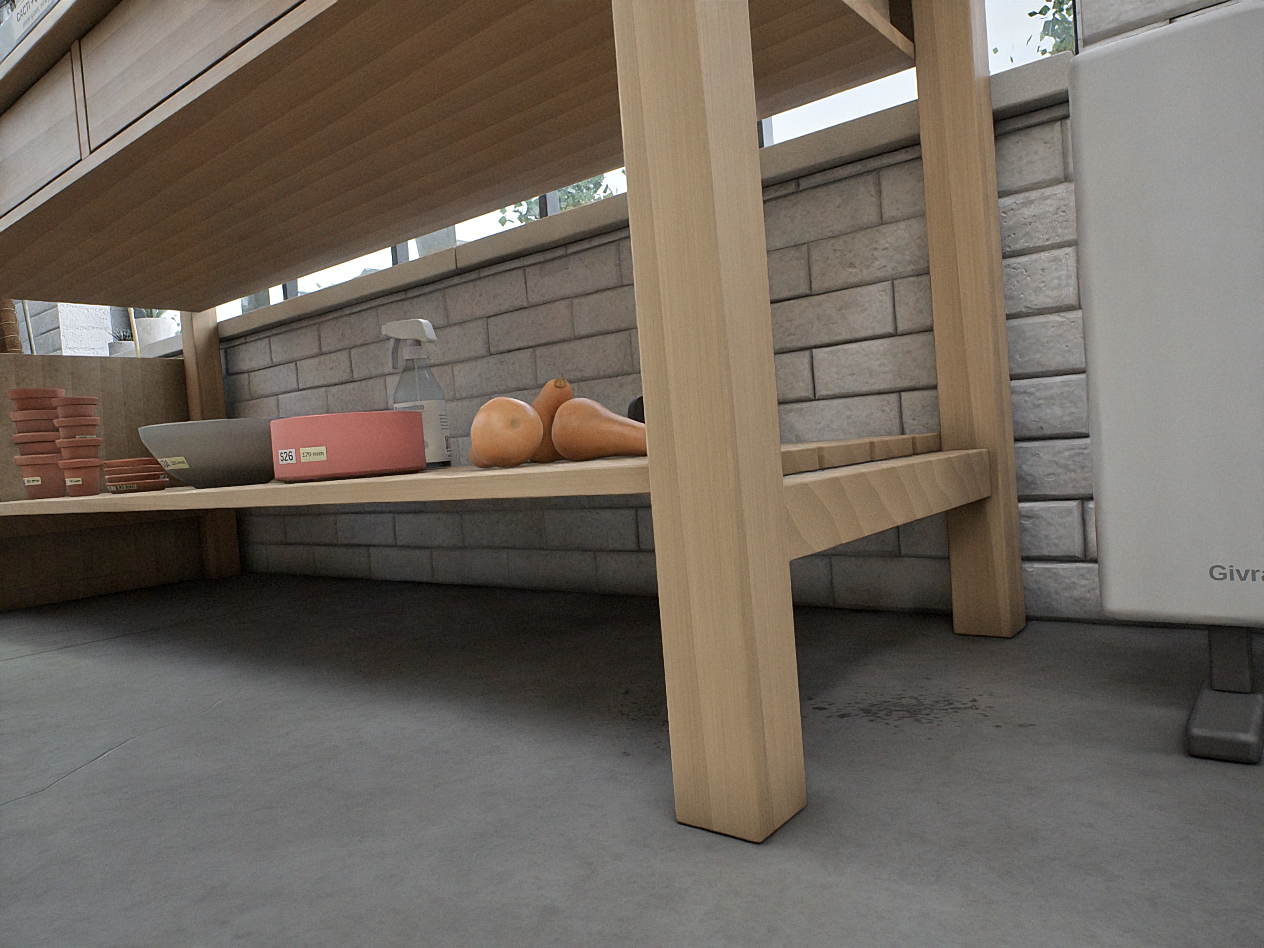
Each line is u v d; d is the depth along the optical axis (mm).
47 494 1604
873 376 1057
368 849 521
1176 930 378
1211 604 607
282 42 766
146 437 1122
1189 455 609
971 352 894
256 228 1337
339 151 1040
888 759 596
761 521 501
